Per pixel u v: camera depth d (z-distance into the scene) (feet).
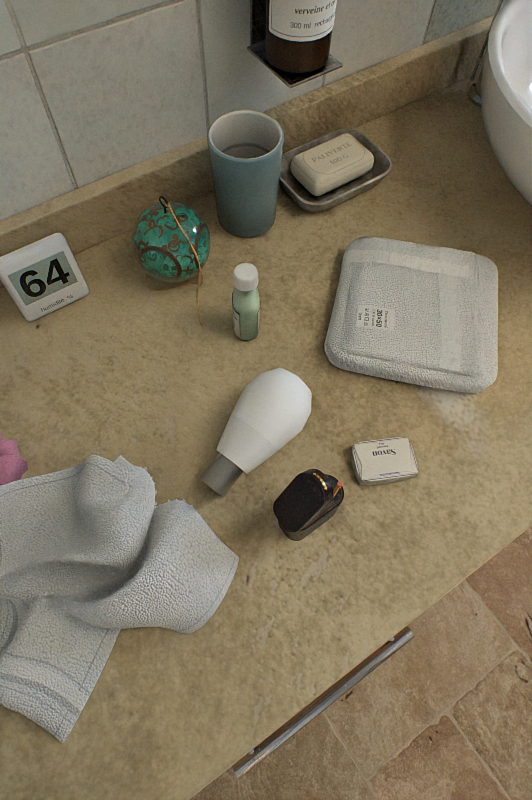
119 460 1.293
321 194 1.851
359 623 1.267
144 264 1.595
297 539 1.335
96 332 1.641
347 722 3.419
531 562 3.901
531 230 1.866
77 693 1.176
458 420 1.516
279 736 1.498
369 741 3.373
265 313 1.684
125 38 1.400
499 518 1.389
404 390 1.562
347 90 1.920
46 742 1.148
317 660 1.229
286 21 1.415
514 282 1.757
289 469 1.443
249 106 1.801
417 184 1.965
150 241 1.538
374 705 3.465
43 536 1.323
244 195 1.645
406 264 1.655
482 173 1.998
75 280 1.620
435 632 3.673
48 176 1.575
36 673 1.166
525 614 3.735
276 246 1.814
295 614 1.274
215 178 1.650
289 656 1.232
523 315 1.695
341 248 1.815
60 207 1.615
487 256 1.807
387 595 1.297
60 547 1.276
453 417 1.523
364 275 1.645
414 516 1.389
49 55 1.327
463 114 2.158
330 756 3.333
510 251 1.819
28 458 1.447
